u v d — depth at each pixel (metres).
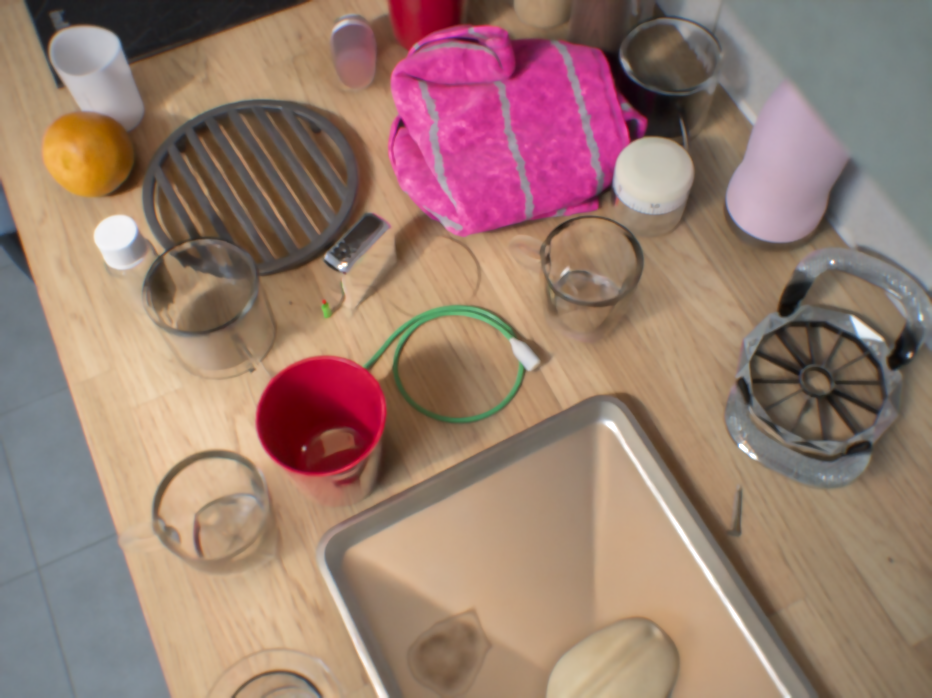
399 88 0.830
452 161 0.800
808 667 0.657
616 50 0.858
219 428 0.740
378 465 0.679
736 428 0.688
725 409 0.697
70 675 1.536
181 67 0.905
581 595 0.679
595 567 0.688
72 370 0.764
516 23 0.926
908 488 0.713
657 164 0.772
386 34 0.921
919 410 0.741
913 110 0.213
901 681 0.652
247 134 0.846
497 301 0.788
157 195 0.839
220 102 0.885
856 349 0.765
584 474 0.719
